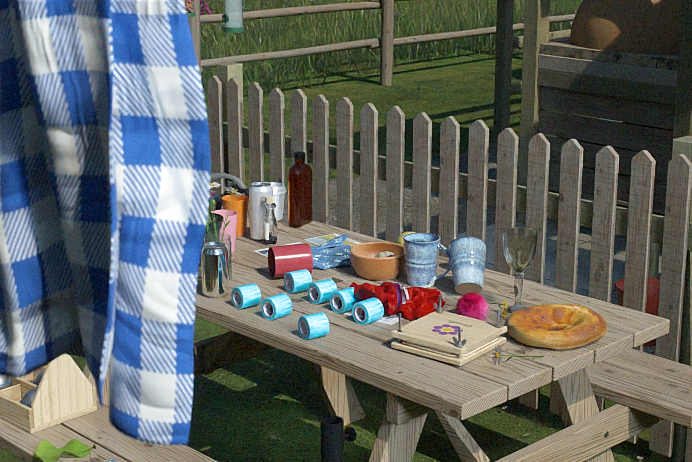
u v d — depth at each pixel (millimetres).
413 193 4351
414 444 2769
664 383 3334
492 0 15270
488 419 4189
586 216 3870
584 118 6156
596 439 3201
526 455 3009
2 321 860
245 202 3628
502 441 4020
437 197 7024
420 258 3167
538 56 6249
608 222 3792
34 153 827
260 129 4876
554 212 3955
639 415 3321
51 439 3018
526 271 4056
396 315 3000
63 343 866
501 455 3932
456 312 3020
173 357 786
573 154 3838
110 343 781
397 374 2652
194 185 771
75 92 755
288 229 3718
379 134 8672
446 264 3386
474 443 3014
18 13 758
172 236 772
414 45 12027
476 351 2728
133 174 767
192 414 4234
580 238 6232
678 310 3674
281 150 4808
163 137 764
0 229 832
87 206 778
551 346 2764
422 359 2732
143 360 784
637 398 3247
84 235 787
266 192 3559
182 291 780
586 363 2770
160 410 791
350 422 4164
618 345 2840
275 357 4725
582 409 3195
